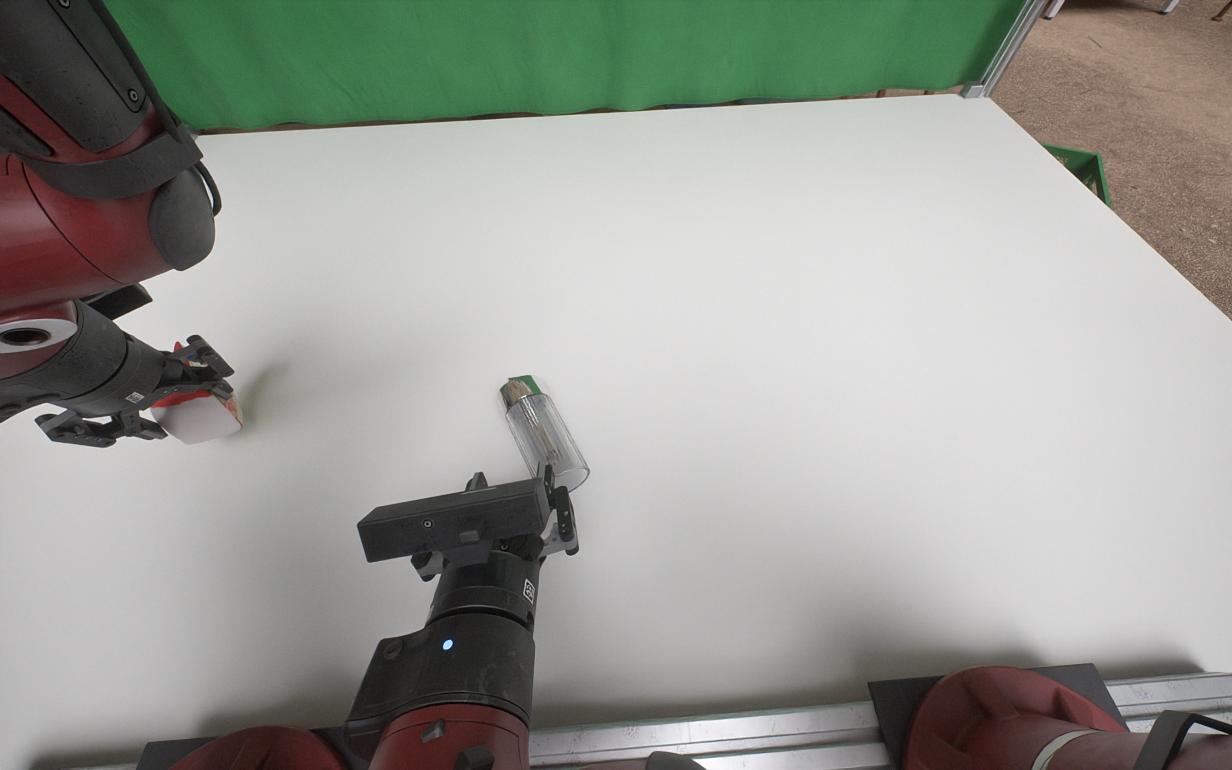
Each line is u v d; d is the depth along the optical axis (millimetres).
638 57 953
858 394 598
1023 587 464
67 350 326
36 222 250
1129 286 698
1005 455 546
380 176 911
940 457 546
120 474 556
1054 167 881
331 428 586
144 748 405
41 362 315
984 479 529
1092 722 350
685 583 473
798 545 492
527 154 946
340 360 648
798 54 982
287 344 667
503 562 325
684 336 660
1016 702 366
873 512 510
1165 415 572
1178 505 508
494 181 893
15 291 260
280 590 477
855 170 889
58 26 186
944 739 354
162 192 259
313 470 553
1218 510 504
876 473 536
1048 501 513
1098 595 458
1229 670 421
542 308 698
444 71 961
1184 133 2395
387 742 233
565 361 639
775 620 452
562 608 462
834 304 690
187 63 926
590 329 672
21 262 253
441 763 217
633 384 615
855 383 608
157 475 554
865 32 953
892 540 493
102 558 499
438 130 1010
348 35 902
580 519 513
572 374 626
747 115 1019
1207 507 506
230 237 811
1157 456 541
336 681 430
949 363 624
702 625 450
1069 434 559
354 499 531
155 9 844
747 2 902
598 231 799
